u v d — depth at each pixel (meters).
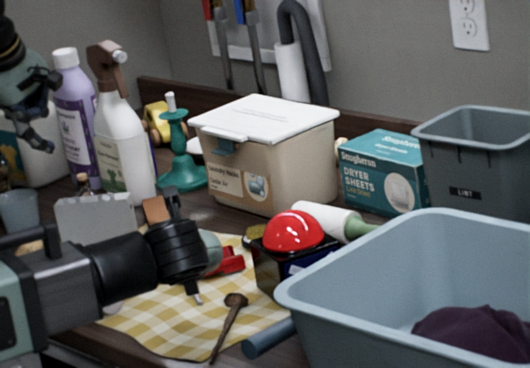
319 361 1.566
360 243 1.662
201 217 2.177
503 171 1.793
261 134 2.062
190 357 1.736
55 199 2.358
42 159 2.410
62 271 1.405
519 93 2.183
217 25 2.593
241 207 2.168
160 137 2.520
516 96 2.189
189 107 2.669
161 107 2.544
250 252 2.017
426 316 1.594
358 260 1.657
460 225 1.693
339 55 2.451
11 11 2.557
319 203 2.129
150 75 2.795
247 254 2.012
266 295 1.874
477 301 1.704
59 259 1.425
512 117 1.892
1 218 2.290
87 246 1.453
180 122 2.297
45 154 2.414
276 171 2.066
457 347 1.499
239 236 2.078
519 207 1.818
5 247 1.401
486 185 1.821
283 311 1.819
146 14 2.764
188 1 2.708
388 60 2.367
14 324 1.387
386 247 1.688
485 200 1.834
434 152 1.863
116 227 1.987
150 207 2.201
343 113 2.356
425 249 1.726
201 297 1.899
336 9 2.415
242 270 1.962
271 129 2.076
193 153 2.395
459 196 1.864
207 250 1.600
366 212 2.091
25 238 1.408
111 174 2.277
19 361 2.064
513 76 2.179
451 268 1.721
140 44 2.766
